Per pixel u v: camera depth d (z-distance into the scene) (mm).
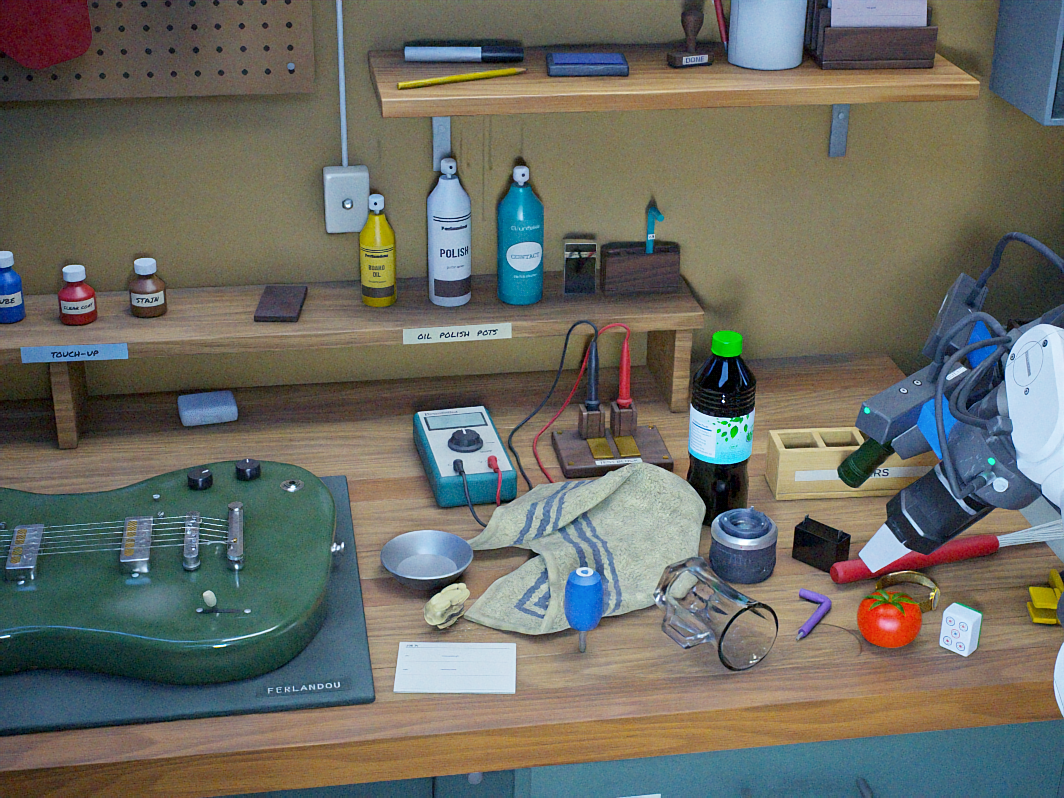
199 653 1405
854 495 1753
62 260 1877
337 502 1713
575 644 1501
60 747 1357
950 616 1488
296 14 1778
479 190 1920
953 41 1934
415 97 1660
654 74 1753
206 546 1545
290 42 1790
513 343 2012
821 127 1954
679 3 1863
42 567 1508
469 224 1845
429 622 1501
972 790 1563
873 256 2039
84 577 1494
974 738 1535
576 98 1683
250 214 1889
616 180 1942
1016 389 1246
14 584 1482
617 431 1834
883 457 1600
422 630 1518
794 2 1747
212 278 1915
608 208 1955
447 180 1820
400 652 1482
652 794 1502
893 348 2099
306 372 1984
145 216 1870
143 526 1551
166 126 1830
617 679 1453
